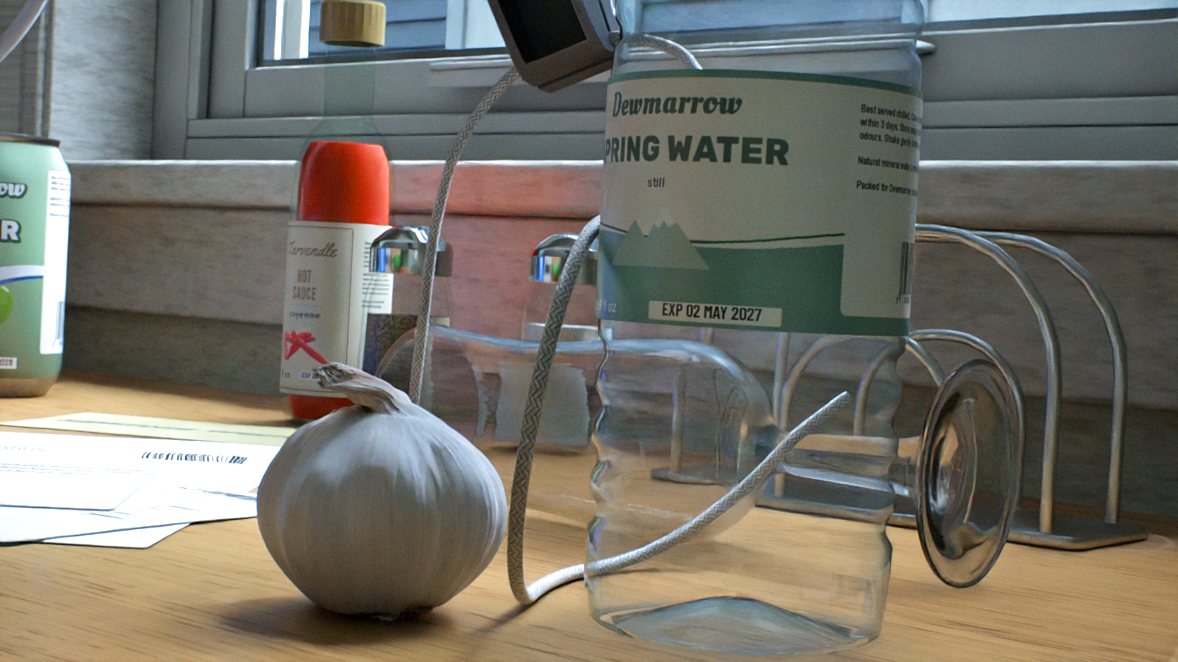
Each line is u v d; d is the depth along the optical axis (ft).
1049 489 1.848
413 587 1.259
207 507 1.767
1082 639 1.353
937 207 2.363
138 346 3.784
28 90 4.016
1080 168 2.234
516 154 3.424
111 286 3.770
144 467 2.066
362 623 1.262
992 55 2.807
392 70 3.710
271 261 3.426
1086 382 2.334
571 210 2.791
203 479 2.001
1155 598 1.562
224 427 2.621
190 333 3.667
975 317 2.441
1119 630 1.399
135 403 2.969
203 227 3.567
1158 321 2.271
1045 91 2.747
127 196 3.561
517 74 1.782
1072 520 1.971
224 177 3.356
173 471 2.055
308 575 1.246
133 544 1.534
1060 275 2.360
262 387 3.512
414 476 1.241
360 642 1.199
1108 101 2.642
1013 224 2.300
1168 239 2.265
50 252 2.951
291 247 2.740
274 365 3.489
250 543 1.587
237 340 3.566
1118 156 2.629
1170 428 2.308
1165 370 2.264
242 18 4.035
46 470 1.986
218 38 4.091
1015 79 2.780
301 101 3.899
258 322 3.453
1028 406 2.439
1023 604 1.494
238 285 3.491
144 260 3.695
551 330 1.240
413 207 3.026
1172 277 2.260
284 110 3.936
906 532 1.902
